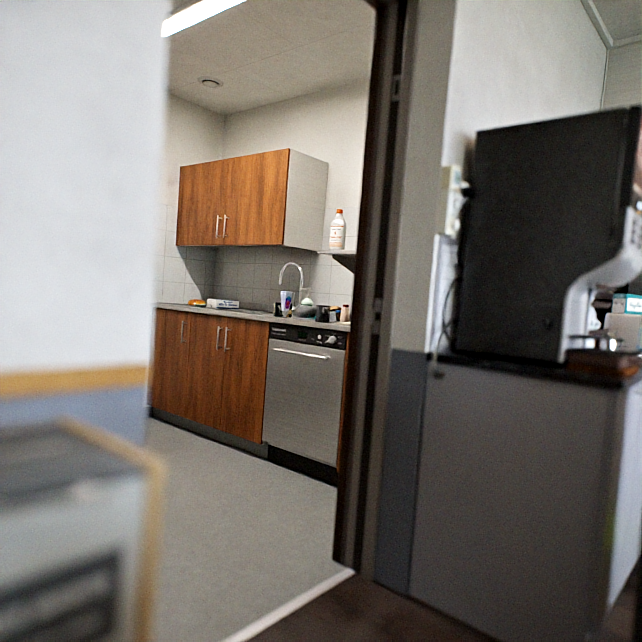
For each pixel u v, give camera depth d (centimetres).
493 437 167.8
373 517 193.5
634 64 310.2
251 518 239.5
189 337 368.4
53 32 81.4
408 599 184.5
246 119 418.6
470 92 189.1
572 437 152.7
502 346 178.0
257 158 350.1
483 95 197.4
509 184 177.0
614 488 152.7
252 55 322.3
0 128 77.1
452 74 177.8
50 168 82.7
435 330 183.5
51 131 82.3
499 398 166.6
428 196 181.8
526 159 173.5
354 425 200.5
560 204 166.5
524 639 161.4
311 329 294.0
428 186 181.8
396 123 189.4
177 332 377.7
